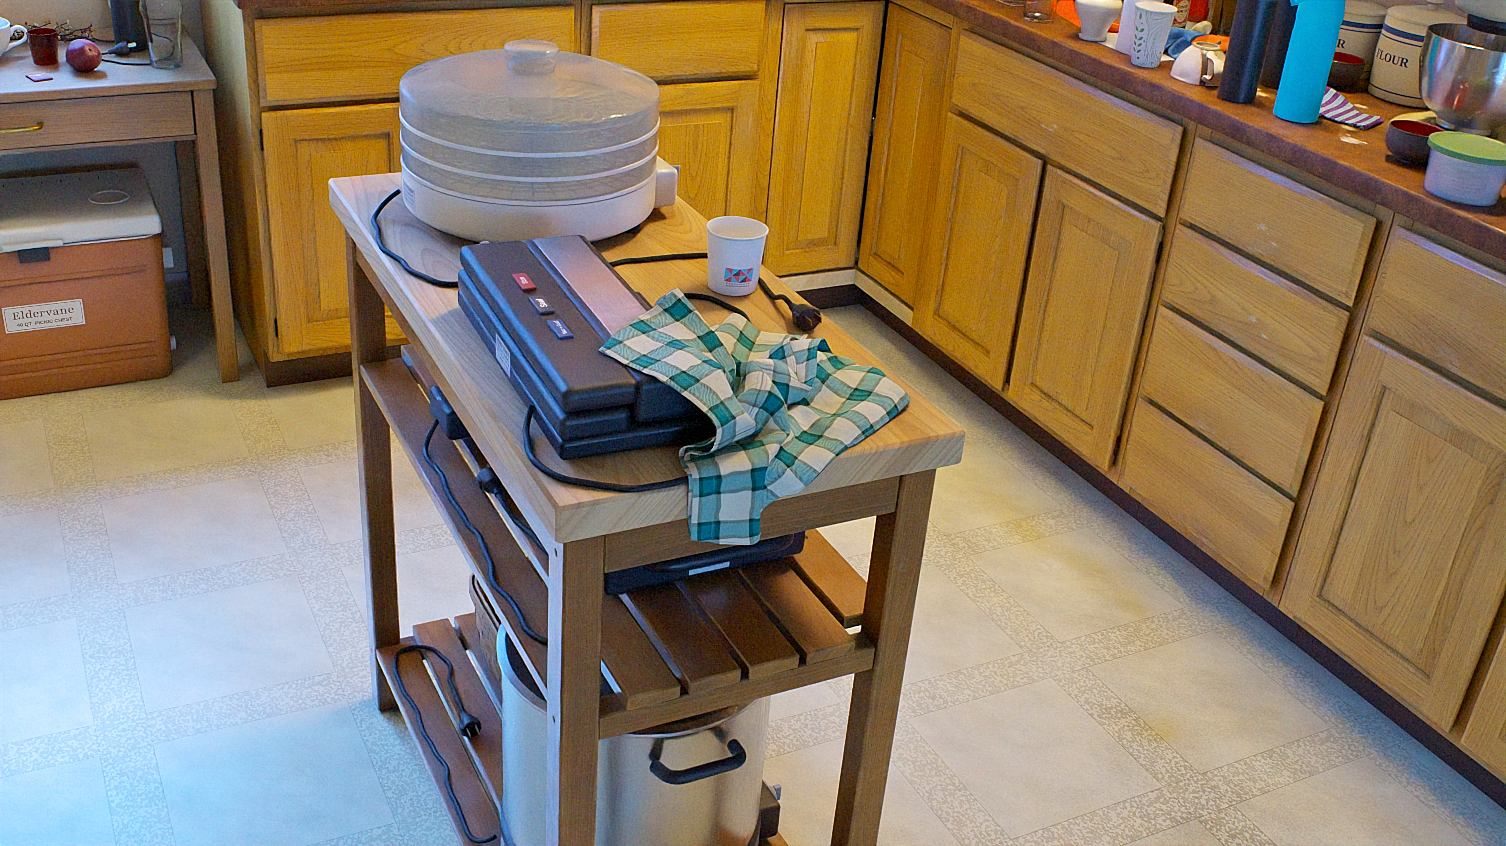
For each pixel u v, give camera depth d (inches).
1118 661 104.30
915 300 141.20
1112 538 118.83
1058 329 120.92
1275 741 97.68
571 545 53.37
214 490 114.89
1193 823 90.15
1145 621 108.90
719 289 68.65
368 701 94.39
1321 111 100.88
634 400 53.98
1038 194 121.74
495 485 70.10
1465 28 96.31
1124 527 120.48
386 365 81.78
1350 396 94.74
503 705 70.97
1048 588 111.80
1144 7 109.41
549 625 56.42
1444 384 88.10
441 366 62.71
